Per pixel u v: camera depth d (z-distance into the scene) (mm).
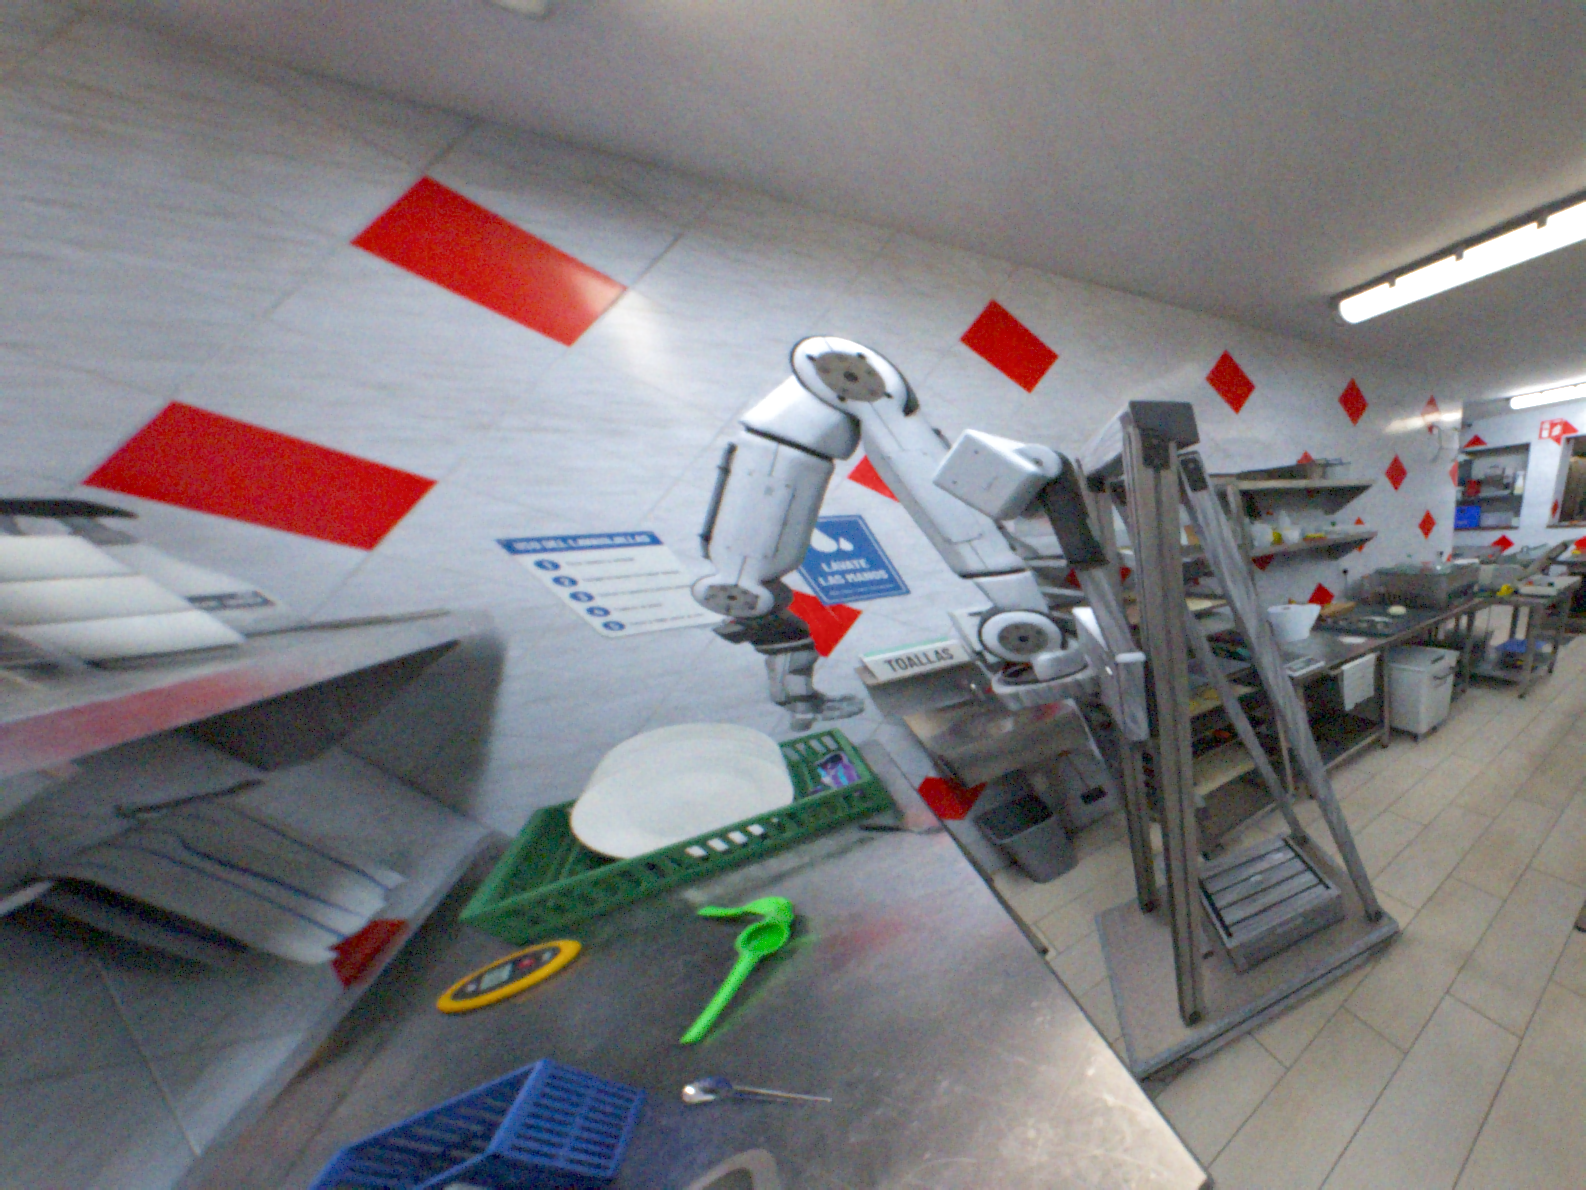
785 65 729
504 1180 402
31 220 608
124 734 344
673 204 923
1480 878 1637
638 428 974
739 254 994
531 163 816
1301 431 2271
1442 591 2465
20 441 638
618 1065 555
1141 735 671
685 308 969
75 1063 439
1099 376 1562
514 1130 409
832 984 636
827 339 515
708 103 781
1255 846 1488
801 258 1053
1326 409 2342
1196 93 832
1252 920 1220
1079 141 917
